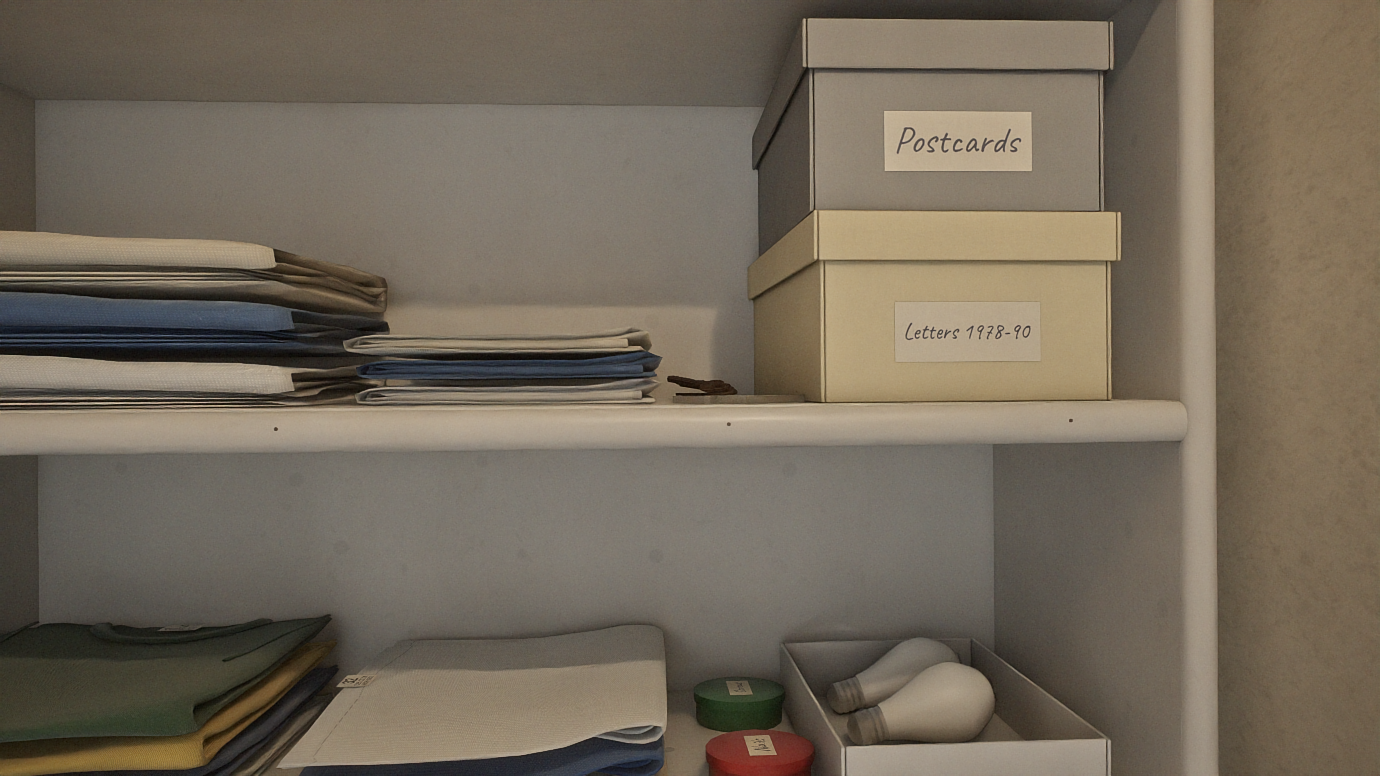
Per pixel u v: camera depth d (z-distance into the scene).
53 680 0.723
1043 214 0.653
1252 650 0.652
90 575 0.927
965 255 0.649
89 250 0.628
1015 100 0.655
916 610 0.975
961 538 0.978
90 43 0.774
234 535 0.935
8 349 0.691
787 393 0.767
